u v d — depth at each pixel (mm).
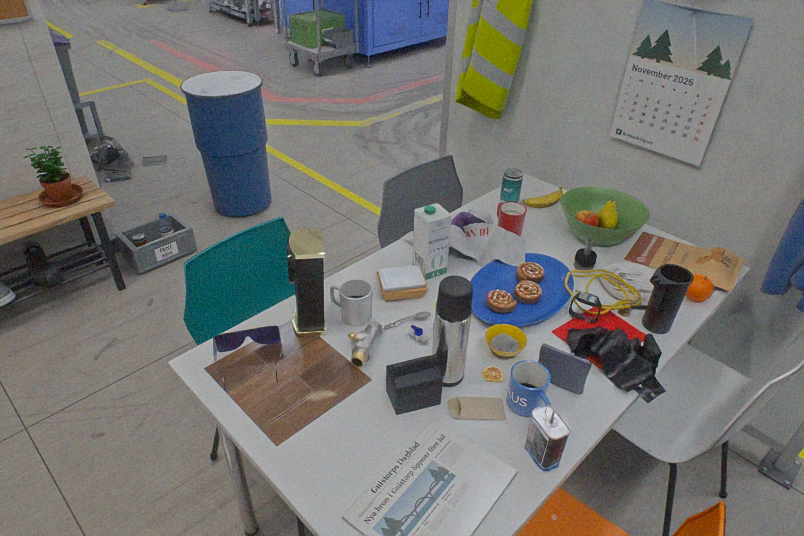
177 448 1975
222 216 3191
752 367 1872
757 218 1674
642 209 1742
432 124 4311
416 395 1188
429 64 5482
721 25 1528
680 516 1818
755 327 1811
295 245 1274
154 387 2191
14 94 2286
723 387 1647
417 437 1154
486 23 1911
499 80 2007
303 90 4829
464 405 1217
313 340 1376
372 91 4850
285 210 3259
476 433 1174
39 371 2241
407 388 1168
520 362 1212
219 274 1609
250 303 1728
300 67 5316
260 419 1185
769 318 1767
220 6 6657
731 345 1894
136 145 3895
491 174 2347
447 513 1025
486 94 2041
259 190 3143
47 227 2285
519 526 1017
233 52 5638
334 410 1213
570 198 1810
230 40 5969
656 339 1413
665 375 1695
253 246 1671
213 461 1937
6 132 2324
